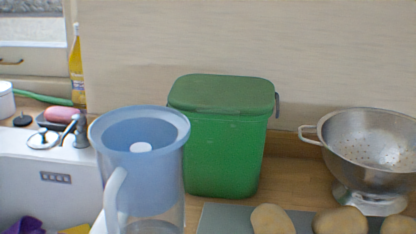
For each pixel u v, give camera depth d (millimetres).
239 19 873
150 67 939
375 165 919
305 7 849
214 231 771
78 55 1044
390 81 901
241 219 801
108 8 886
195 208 832
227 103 762
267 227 717
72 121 942
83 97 1091
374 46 871
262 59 908
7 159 934
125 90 970
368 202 836
